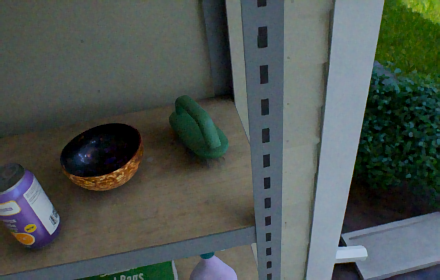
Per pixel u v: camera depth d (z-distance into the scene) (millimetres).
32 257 489
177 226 506
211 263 721
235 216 509
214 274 735
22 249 501
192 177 578
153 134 677
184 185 566
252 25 308
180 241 488
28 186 443
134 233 504
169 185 570
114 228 514
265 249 530
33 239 474
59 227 506
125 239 498
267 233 505
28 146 692
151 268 815
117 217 530
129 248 485
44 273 482
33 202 452
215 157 564
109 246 491
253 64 332
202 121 559
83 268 489
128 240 496
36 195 456
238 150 616
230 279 758
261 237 509
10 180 439
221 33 673
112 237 502
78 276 499
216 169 586
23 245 484
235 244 513
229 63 697
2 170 457
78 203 560
